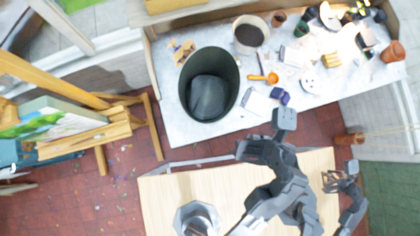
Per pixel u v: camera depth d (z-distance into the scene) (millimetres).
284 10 1051
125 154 1791
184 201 883
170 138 937
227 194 894
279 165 370
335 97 995
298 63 996
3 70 388
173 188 889
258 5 967
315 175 919
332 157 933
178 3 636
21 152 953
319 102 987
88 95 799
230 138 1846
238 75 693
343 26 1059
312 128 1887
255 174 910
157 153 1732
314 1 1015
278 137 419
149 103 1787
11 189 1339
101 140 1019
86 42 993
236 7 945
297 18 1047
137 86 1814
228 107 773
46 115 603
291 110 410
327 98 992
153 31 941
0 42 1440
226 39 1010
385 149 1416
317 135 1880
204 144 1831
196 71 821
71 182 1731
